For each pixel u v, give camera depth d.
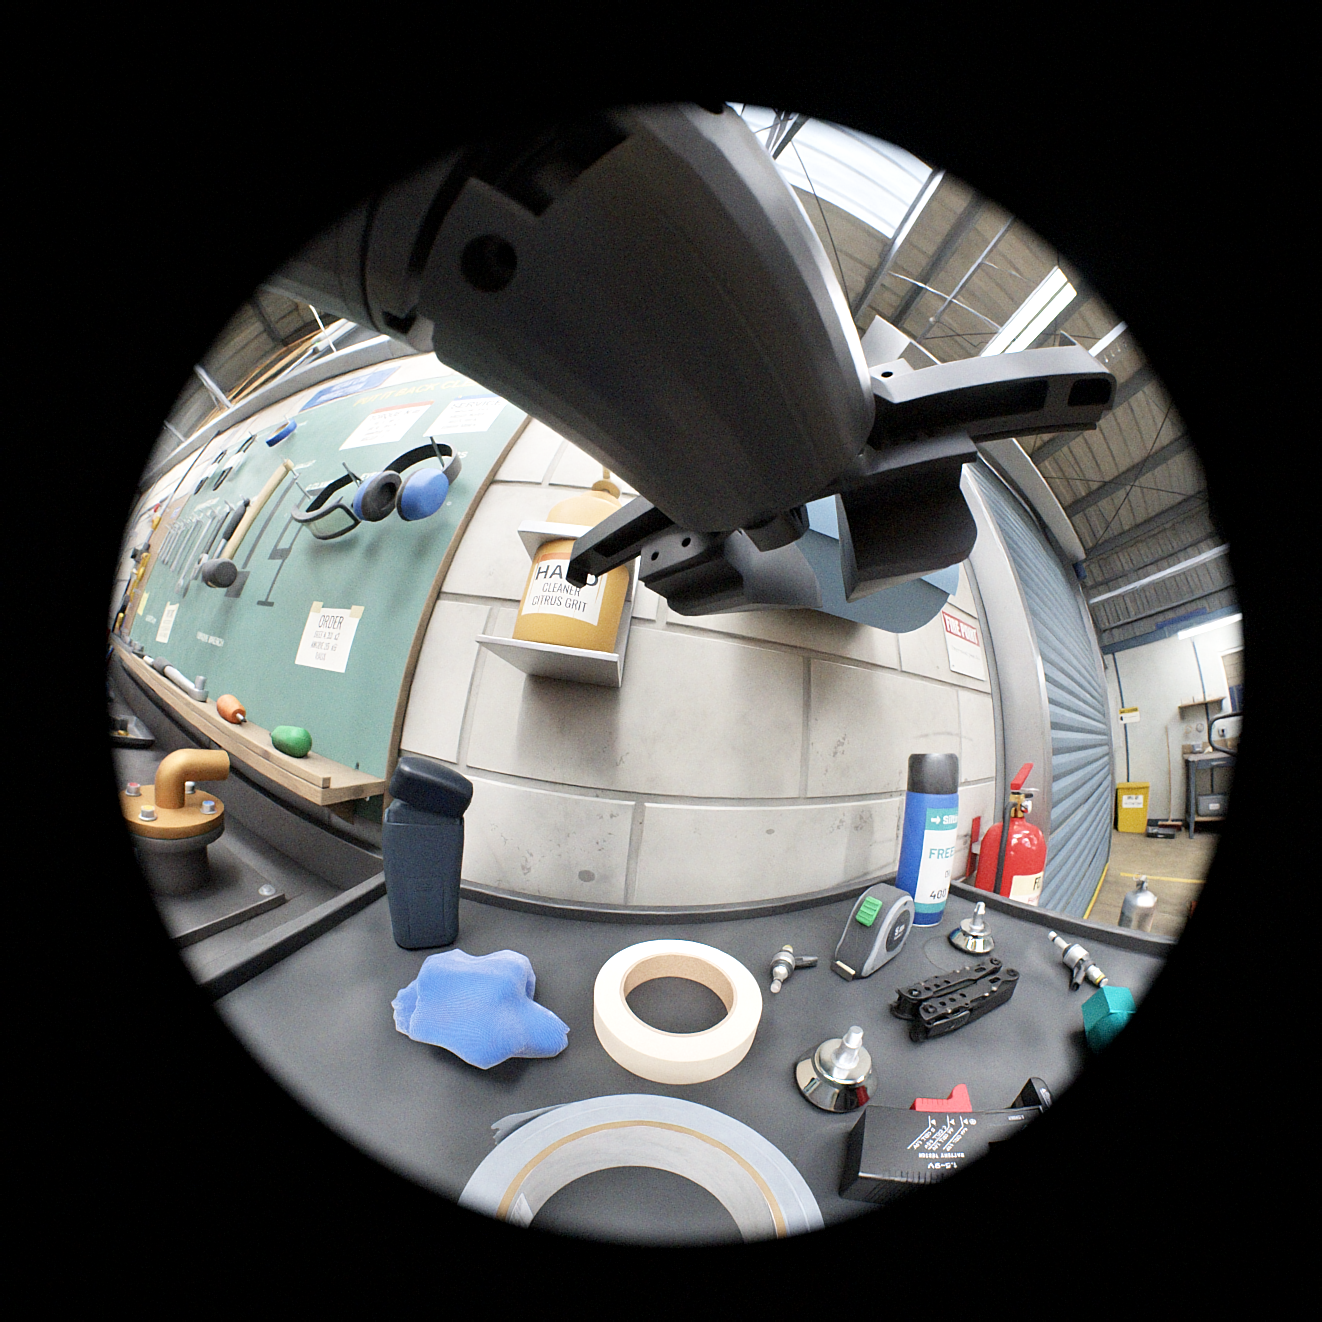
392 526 0.296
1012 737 0.472
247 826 0.130
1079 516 2.110
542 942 0.176
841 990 0.132
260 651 0.201
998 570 0.534
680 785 0.326
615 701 0.333
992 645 0.561
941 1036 0.062
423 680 0.288
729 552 0.070
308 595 0.243
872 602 0.282
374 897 0.140
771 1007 0.127
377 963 0.085
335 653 0.243
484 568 0.334
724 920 0.246
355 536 0.278
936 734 0.431
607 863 0.289
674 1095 0.062
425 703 0.283
